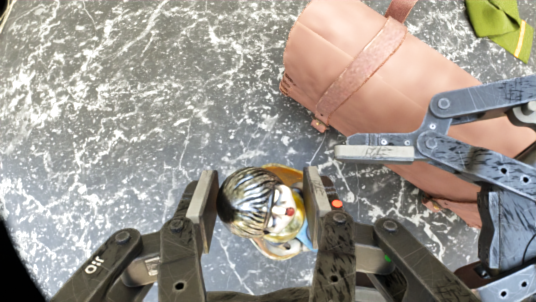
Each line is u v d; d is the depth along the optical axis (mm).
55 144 300
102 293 71
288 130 321
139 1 362
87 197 286
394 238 93
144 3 362
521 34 383
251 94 332
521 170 95
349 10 182
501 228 98
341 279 72
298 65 211
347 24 180
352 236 94
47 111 311
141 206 288
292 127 323
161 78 331
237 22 360
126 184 293
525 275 85
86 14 353
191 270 73
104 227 278
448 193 225
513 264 92
